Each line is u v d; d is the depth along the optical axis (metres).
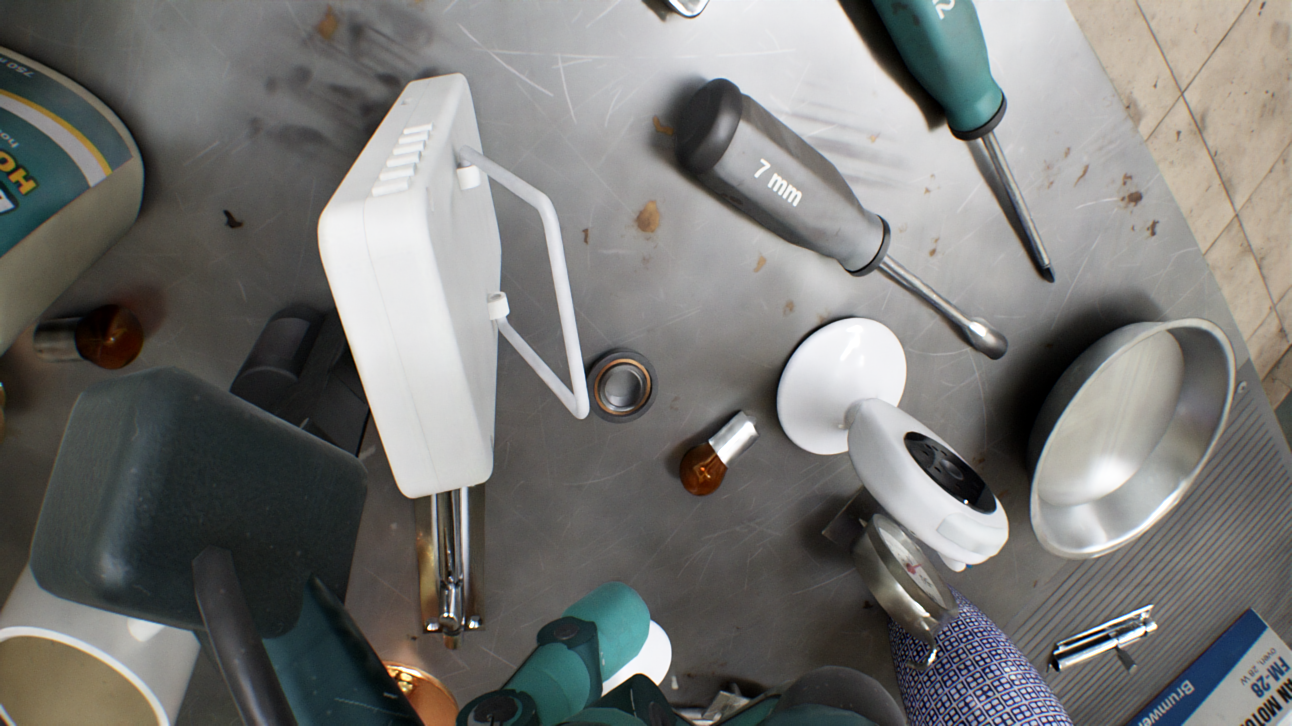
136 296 0.250
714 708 0.410
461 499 0.324
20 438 0.261
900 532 0.385
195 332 0.262
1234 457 0.465
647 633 0.198
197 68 0.221
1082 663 0.538
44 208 0.169
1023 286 0.346
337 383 0.211
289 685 0.058
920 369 0.355
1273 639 0.555
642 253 0.291
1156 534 0.480
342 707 0.060
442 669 0.375
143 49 0.214
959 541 0.243
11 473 0.266
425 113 0.186
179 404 0.052
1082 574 0.478
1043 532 0.383
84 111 0.201
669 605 0.391
